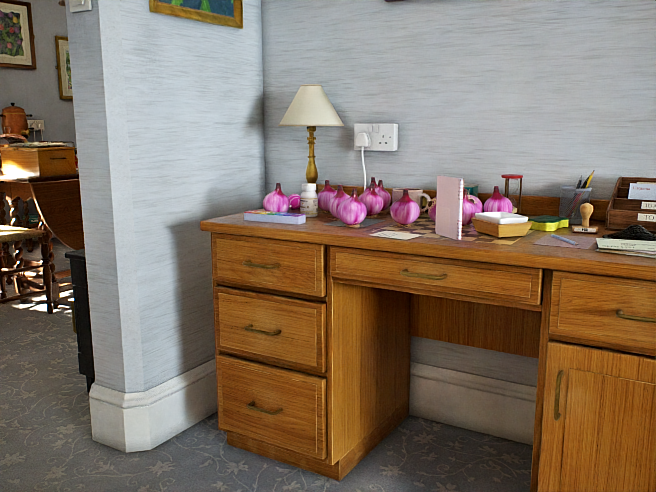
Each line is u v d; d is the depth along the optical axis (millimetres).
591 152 1826
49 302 3446
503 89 1923
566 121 1847
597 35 1767
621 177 1755
